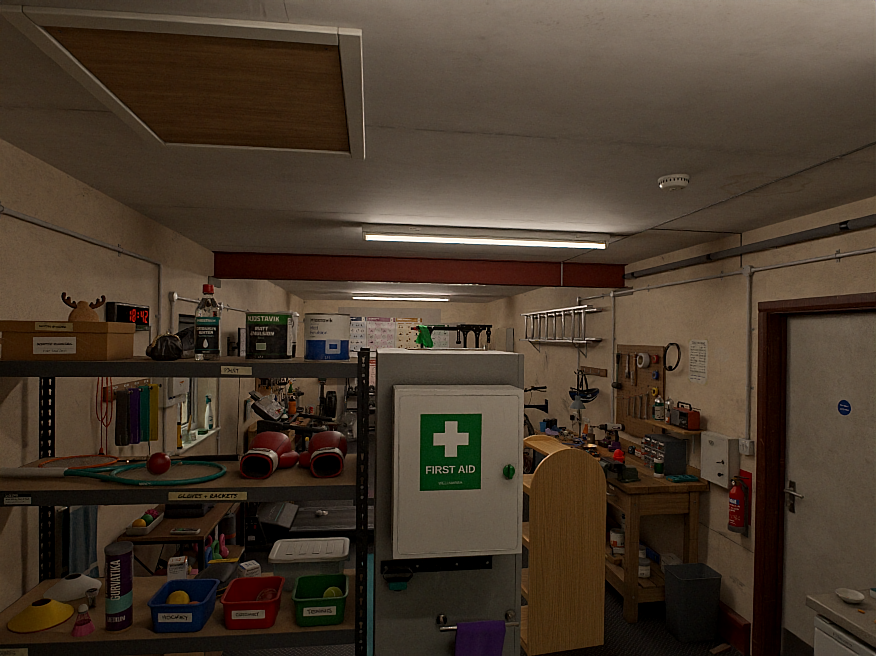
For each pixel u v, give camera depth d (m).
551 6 1.017
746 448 3.052
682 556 3.719
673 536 3.836
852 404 2.520
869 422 2.429
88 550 2.162
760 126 1.573
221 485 1.609
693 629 3.155
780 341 2.943
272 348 1.671
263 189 2.347
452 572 1.594
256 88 1.360
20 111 1.512
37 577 1.947
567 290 6.009
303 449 5.979
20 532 1.851
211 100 1.431
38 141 1.755
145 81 1.320
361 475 1.638
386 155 1.889
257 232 3.347
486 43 1.153
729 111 1.474
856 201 2.394
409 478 1.428
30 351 1.553
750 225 2.953
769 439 2.933
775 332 2.941
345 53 1.172
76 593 1.787
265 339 1.664
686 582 3.138
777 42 1.121
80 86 1.359
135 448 2.796
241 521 3.397
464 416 1.449
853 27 1.055
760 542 2.948
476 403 1.454
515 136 1.694
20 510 1.852
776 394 2.940
